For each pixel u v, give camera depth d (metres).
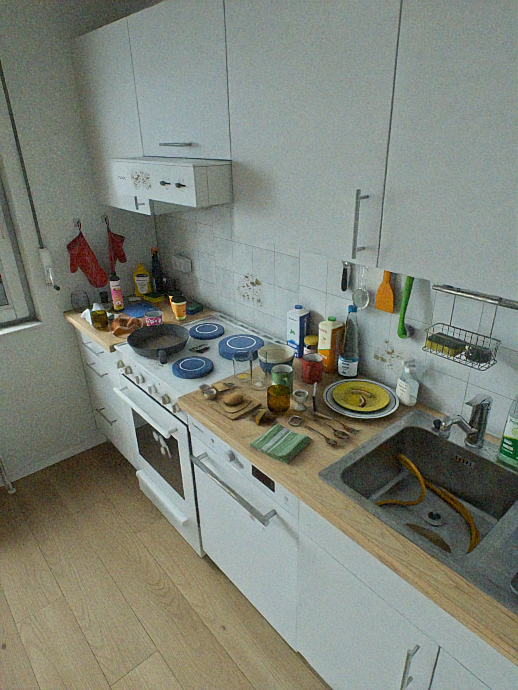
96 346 2.341
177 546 2.171
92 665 1.693
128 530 2.265
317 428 1.465
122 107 1.908
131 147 1.952
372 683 1.280
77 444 2.806
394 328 1.582
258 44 1.249
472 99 0.883
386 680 1.223
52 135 2.182
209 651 1.730
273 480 1.368
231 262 2.198
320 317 1.845
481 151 0.898
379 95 1.025
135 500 2.449
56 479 2.612
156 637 1.782
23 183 2.168
